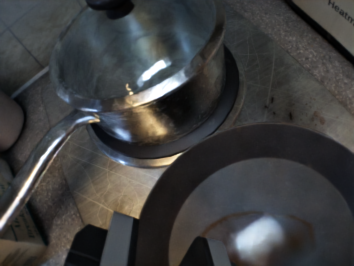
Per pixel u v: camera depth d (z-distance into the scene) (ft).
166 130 0.701
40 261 0.734
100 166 0.829
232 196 0.664
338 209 0.586
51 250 0.747
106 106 0.550
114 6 0.523
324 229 0.574
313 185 0.630
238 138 0.663
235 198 0.660
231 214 0.642
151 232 0.608
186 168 0.660
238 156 0.692
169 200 0.651
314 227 0.583
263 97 0.821
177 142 0.783
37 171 0.561
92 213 0.761
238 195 0.662
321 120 0.746
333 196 0.604
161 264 0.599
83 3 0.996
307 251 0.560
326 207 0.597
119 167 0.813
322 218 0.587
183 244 0.633
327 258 0.539
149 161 0.785
